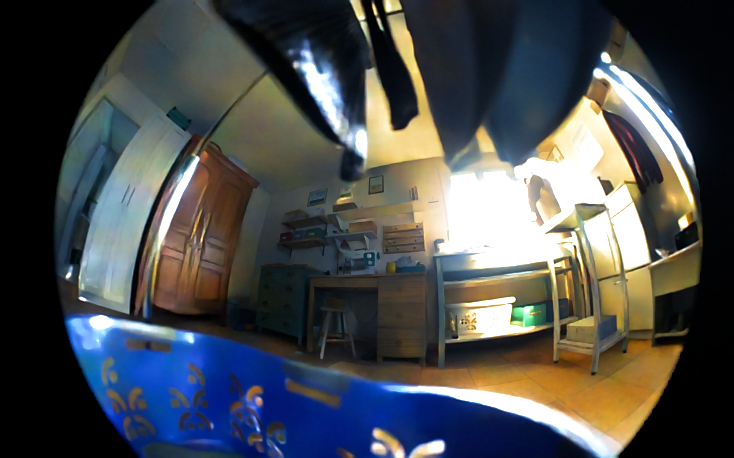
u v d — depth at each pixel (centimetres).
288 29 10.3
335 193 272.1
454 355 133.8
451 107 22.1
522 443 5.8
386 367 116.7
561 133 115.1
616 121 36.7
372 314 193.5
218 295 162.8
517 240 168.0
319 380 21.6
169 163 103.9
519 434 6.8
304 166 260.4
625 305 34.2
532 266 126.9
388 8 70.3
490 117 28.3
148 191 84.3
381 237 222.7
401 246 210.2
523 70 14.1
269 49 11.4
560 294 132.0
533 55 10.3
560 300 98.8
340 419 17.9
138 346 31.9
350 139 24.9
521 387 54.3
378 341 129.5
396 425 15.6
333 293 216.5
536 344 108.7
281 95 144.8
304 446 15.6
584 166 95.5
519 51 12.4
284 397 21.1
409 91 33.7
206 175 154.4
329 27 16.7
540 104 14.1
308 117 19.9
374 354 148.4
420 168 240.6
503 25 6.6
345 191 266.0
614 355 29.9
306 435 16.9
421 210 216.2
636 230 36.5
